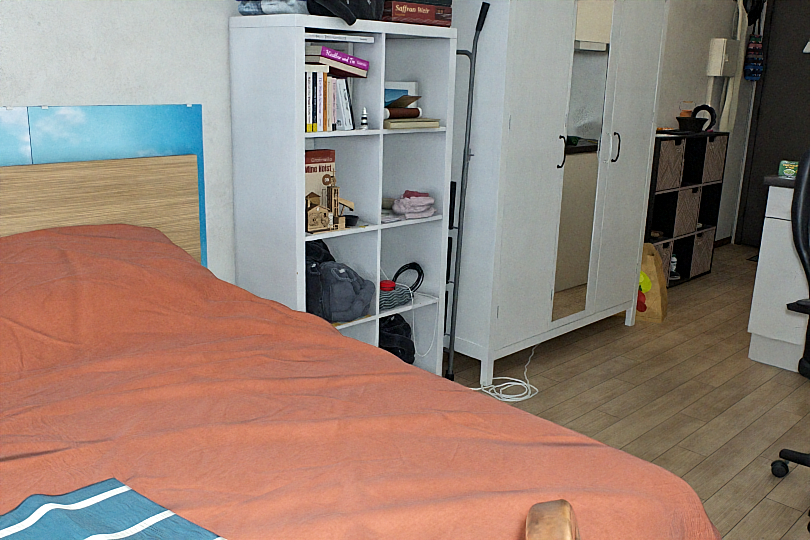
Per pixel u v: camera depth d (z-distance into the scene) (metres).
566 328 3.645
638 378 3.413
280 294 2.696
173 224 2.624
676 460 2.688
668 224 4.750
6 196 2.220
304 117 2.496
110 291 1.998
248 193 2.738
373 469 1.373
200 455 1.400
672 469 2.625
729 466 2.657
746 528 2.288
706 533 1.374
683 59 5.109
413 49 3.049
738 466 2.658
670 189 4.585
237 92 2.686
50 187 2.304
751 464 2.675
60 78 2.310
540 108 3.140
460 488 1.319
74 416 1.533
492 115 3.018
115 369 1.770
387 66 3.168
